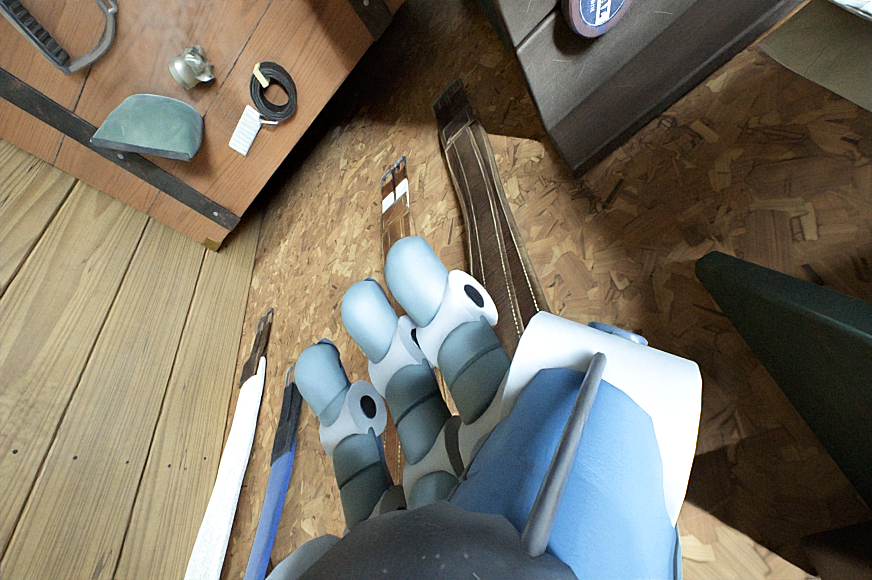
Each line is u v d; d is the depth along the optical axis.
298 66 0.629
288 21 0.579
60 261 0.646
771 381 0.233
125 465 0.602
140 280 0.750
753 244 0.266
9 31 0.514
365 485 0.131
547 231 0.393
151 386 0.684
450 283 0.116
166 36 0.558
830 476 0.204
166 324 0.756
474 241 0.408
